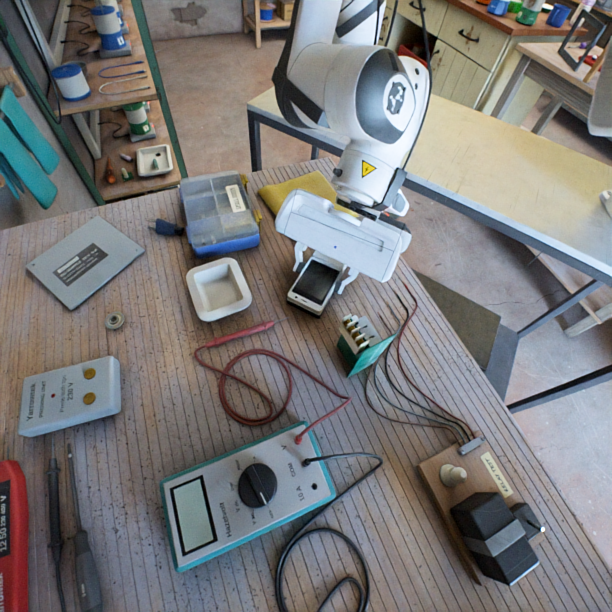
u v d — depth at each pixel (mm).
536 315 1580
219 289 480
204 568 301
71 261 485
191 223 498
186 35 3259
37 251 500
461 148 711
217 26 3305
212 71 2840
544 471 369
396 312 482
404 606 293
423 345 454
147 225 546
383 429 387
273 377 415
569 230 584
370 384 417
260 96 779
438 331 468
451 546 323
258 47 3192
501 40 1391
